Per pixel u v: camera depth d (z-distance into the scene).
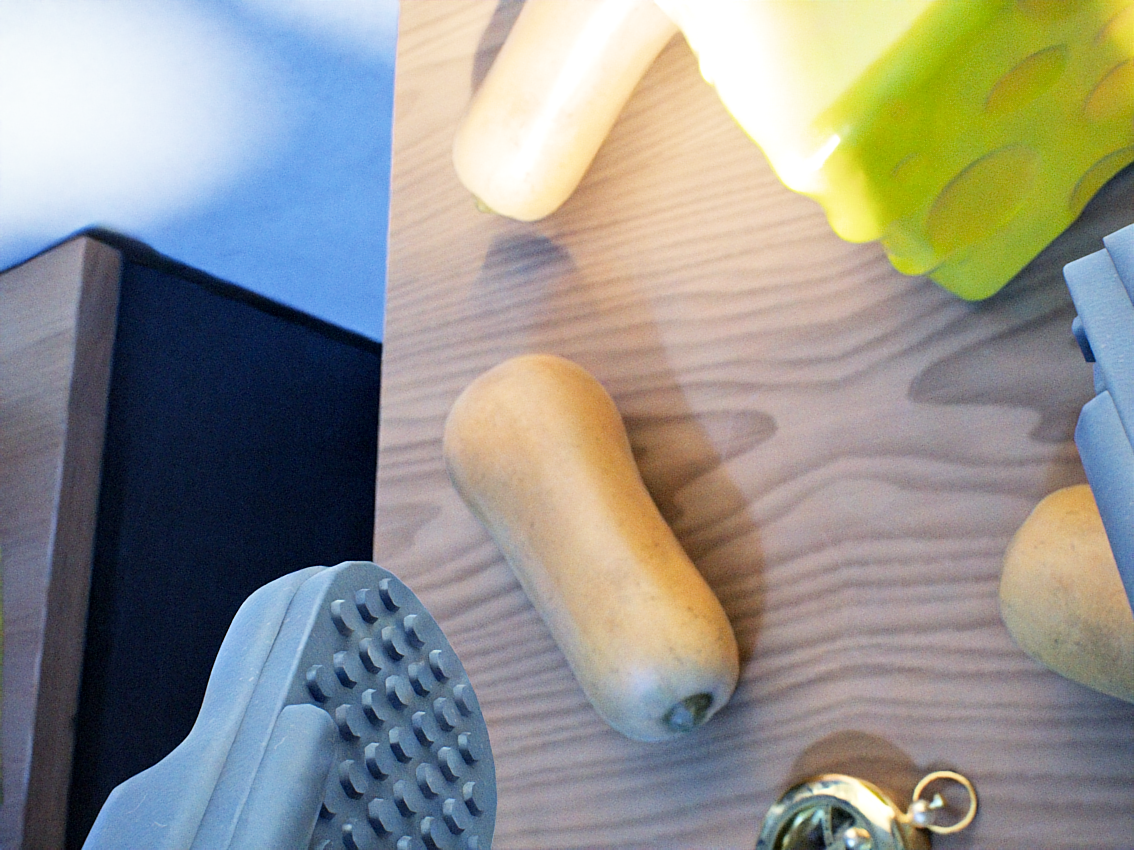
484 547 0.579
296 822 0.111
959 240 0.444
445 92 0.656
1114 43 0.411
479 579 0.577
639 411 0.548
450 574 0.587
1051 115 0.421
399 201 0.658
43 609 1.000
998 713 0.440
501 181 0.564
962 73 0.396
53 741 0.986
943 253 0.444
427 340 0.626
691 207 0.556
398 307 0.642
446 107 0.654
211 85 0.935
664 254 0.559
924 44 0.388
